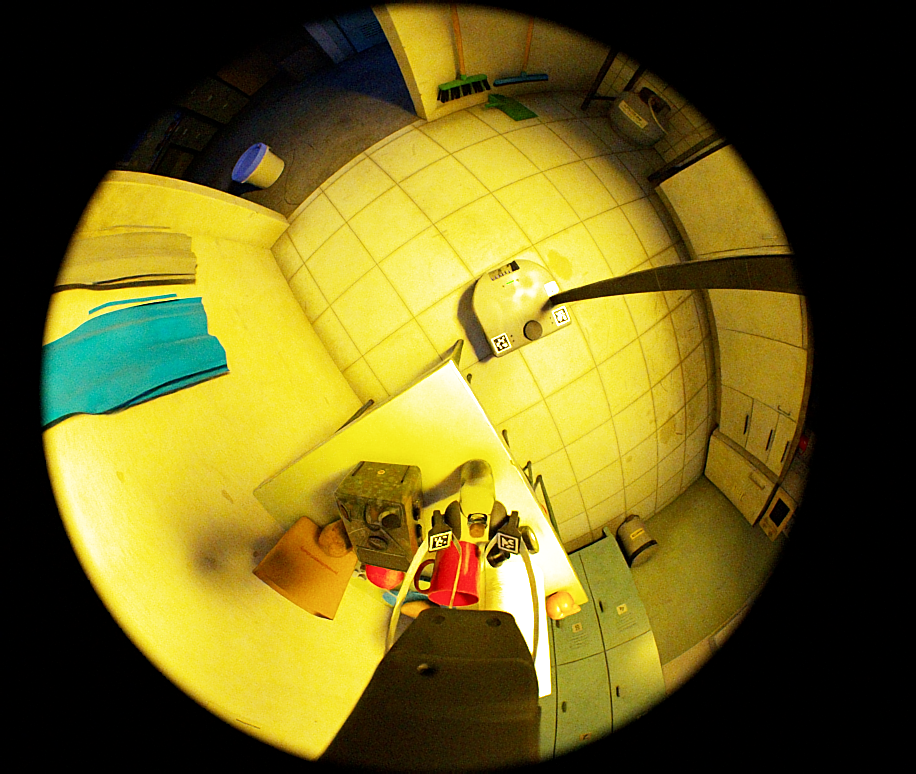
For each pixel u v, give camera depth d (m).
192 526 0.230
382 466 0.277
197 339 0.388
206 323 0.431
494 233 0.778
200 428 0.367
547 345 0.887
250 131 0.554
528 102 0.408
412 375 1.034
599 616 0.562
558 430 0.991
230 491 0.372
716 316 0.472
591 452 0.992
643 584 0.647
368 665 0.288
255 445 0.511
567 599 0.307
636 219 0.568
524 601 0.235
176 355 0.311
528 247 0.771
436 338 0.964
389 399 0.259
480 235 0.792
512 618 0.061
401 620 0.513
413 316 0.951
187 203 0.271
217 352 0.442
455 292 0.890
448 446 0.262
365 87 0.447
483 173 0.679
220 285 0.561
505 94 0.395
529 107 0.429
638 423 0.890
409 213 0.803
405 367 1.028
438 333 0.956
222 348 0.463
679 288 0.153
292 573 0.255
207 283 0.499
